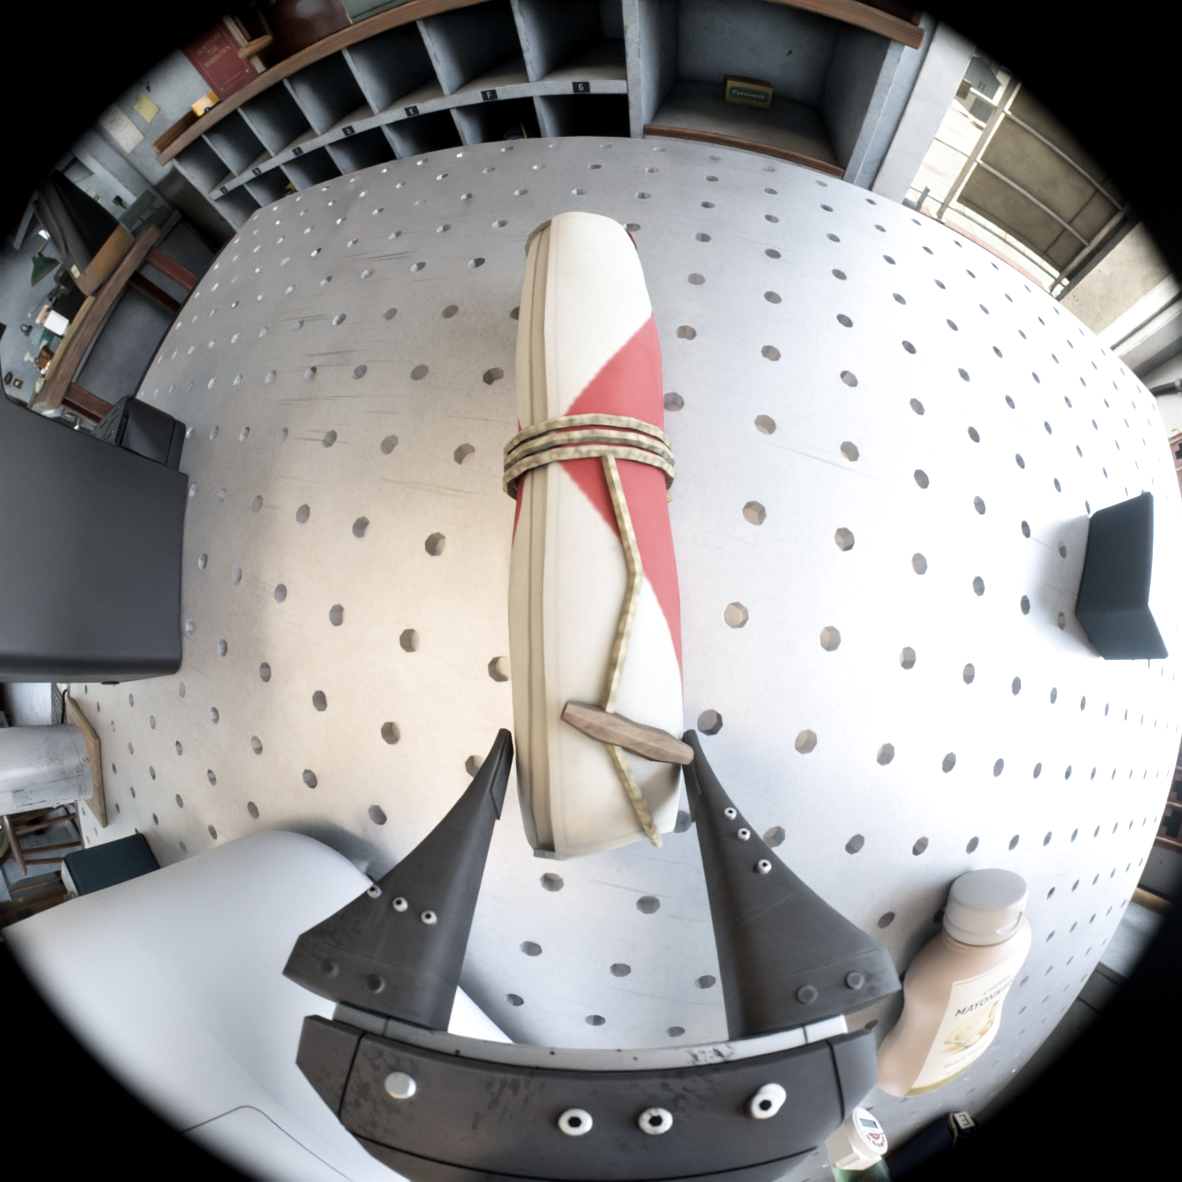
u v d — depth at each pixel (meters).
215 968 0.064
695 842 0.169
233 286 0.278
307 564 0.210
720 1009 0.150
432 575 0.199
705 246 0.209
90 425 0.680
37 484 0.101
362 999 0.051
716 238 0.209
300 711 0.200
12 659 0.081
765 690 0.174
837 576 0.176
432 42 0.186
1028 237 0.717
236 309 0.267
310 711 0.199
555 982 0.164
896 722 0.163
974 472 0.171
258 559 0.216
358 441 0.216
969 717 0.156
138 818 0.212
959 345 0.180
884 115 0.268
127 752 0.221
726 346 0.197
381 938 0.066
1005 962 0.080
